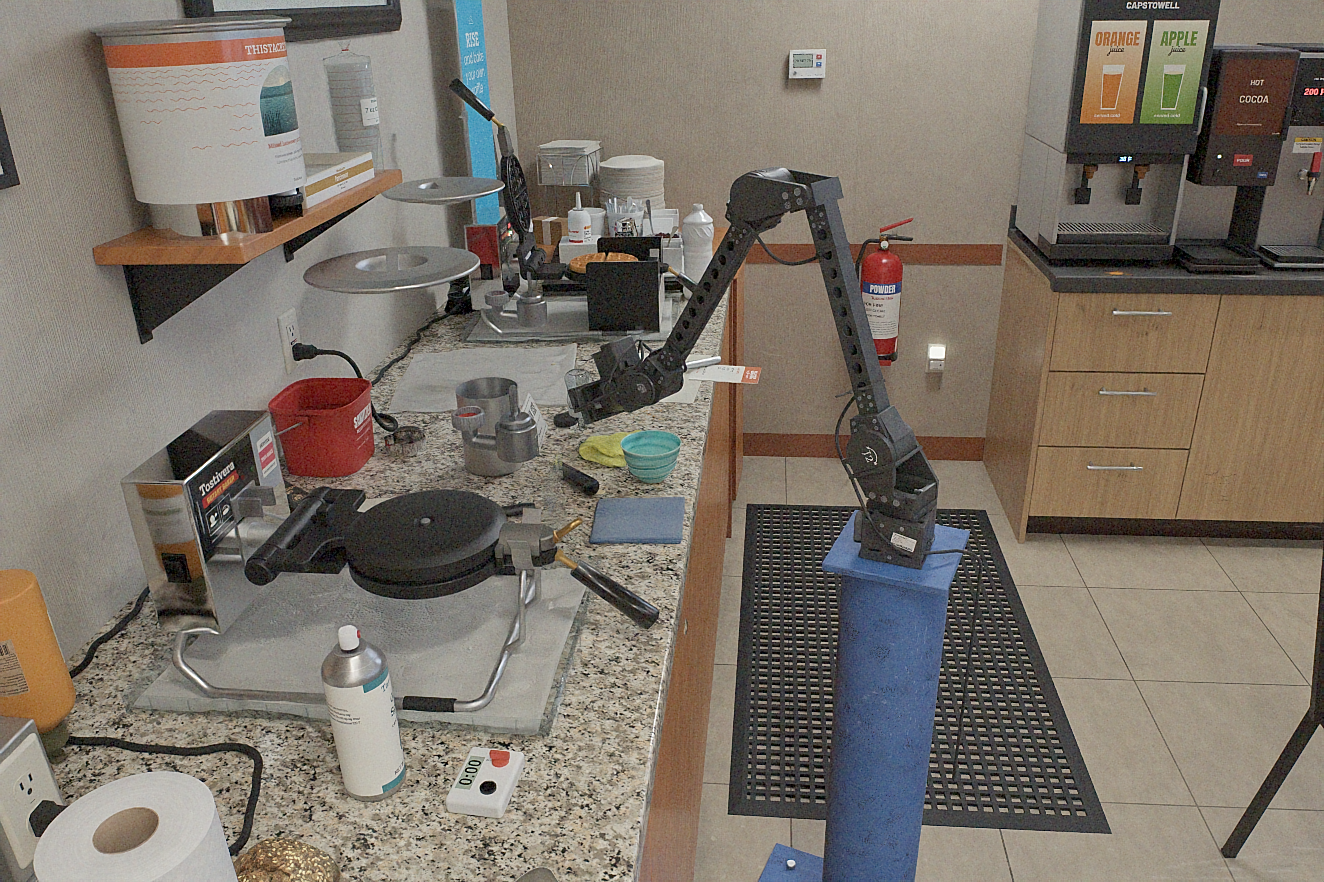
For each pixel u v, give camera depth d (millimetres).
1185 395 3014
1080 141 2782
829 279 1356
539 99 3480
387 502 1298
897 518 1391
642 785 1064
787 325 3720
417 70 2536
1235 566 3106
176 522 1159
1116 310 2911
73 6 1269
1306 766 2295
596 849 984
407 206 2493
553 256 3105
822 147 3444
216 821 731
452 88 2363
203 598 1201
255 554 1192
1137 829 2144
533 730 1142
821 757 2384
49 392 1250
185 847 698
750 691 2608
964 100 3330
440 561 1170
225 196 1306
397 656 1277
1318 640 1787
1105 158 2833
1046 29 3017
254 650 1295
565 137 3524
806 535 3366
